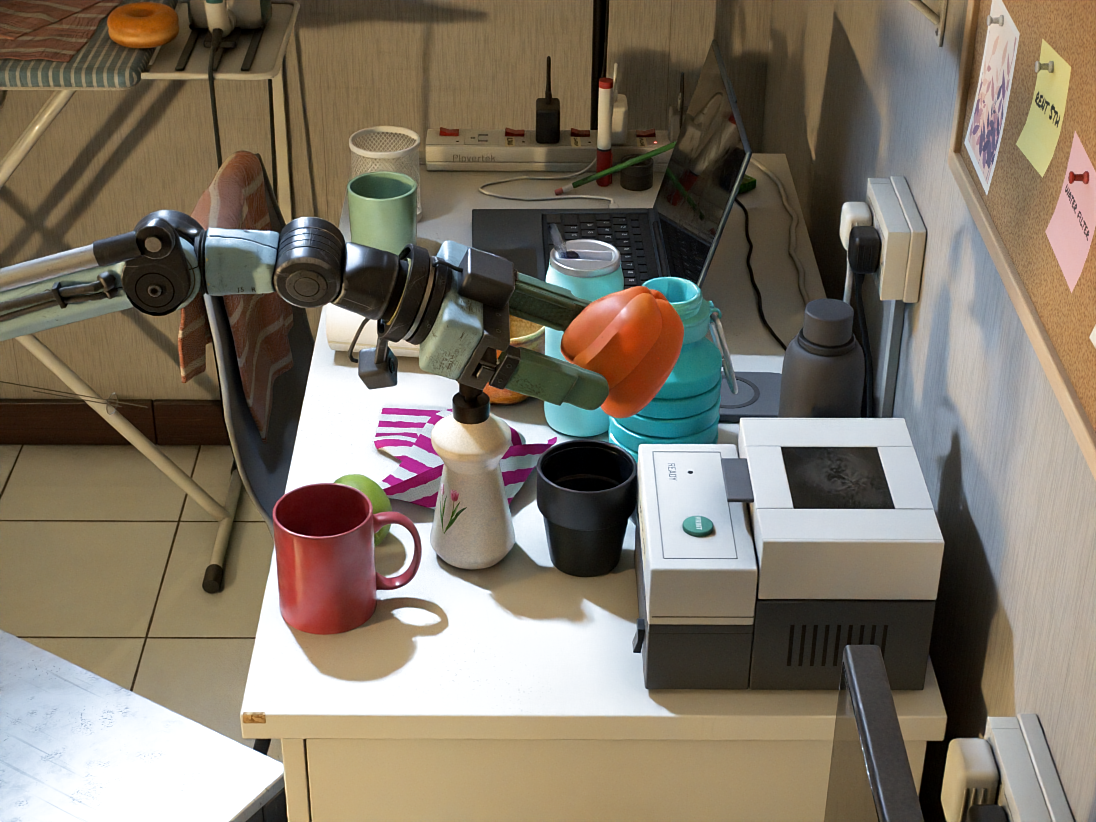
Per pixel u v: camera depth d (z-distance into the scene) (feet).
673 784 5.001
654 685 4.883
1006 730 4.369
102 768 5.382
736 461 4.976
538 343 6.020
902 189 5.901
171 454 10.461
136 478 10.251
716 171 6.431
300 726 4.841
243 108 9.559
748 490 4.858
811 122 7.977
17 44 8.246
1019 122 4.465
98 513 9.960
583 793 5.016
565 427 5.952
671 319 4.456
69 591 9.372
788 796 5.025
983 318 4.958
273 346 7.451
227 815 5.223
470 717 4.829
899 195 5.863
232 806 5.254
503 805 5.036
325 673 4.965
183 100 9.535
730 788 5.009
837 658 4.840
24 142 8.592
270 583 5.302
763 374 6.264
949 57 5.372
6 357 10.292
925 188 5.687
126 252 4.086
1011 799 4.190
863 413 6.715
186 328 6.972
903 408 6.004
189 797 5.283
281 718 4.827
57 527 9.846
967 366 5.135
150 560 9.602
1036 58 4.318
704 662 4.845
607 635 5.113
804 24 8.192
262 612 5.188
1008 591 4.688
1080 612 4.079
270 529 6.933
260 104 9.548
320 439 5.957
